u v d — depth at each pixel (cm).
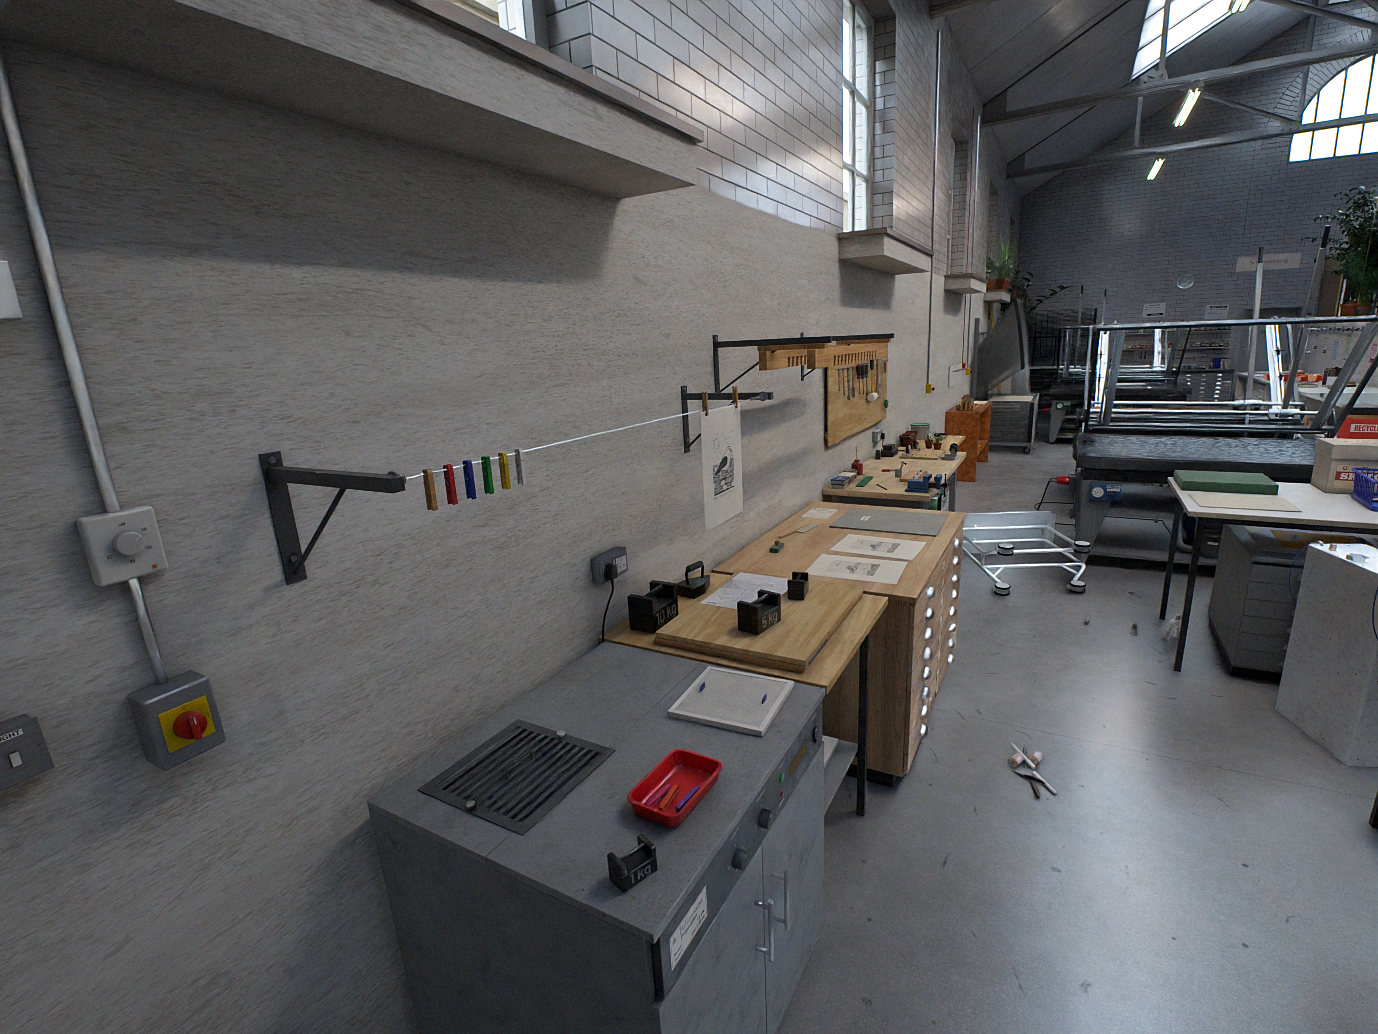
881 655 257.3
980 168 908.9
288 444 126.0
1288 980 180.2
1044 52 816.8
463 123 133.1
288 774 131.0
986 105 885.2
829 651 197.8
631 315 220.4
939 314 717.7
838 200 394.4
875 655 258.6
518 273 174.4
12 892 94.9
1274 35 1242.8
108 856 105.3
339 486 112.2
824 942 202.3
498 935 128.1
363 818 146.9
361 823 146.5
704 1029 126.5
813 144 351.6
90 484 99.8
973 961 193.1
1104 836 237.8
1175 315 1447.2
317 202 126.6
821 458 405.7
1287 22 1200.0
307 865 136.0
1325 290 1291.7
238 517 119.1
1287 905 204.0
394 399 145.3
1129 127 1389.7
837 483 408.8
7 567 92.2
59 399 95.7
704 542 279.9
